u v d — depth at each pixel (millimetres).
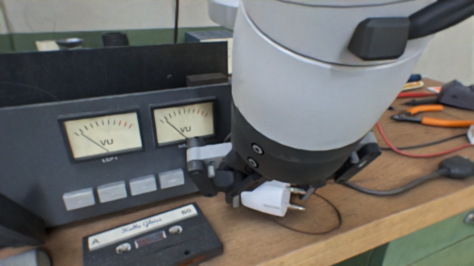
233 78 132
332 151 131
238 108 138
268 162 149
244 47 107
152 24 812
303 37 83
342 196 309
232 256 238
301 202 300
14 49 698
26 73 423
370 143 205
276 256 238
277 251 243
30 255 223
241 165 196
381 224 281
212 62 527
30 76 426
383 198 307
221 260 234
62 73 441
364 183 330
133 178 265
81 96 464
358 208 292
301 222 274
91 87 465
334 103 100
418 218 306
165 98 246
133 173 263
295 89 99
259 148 142
